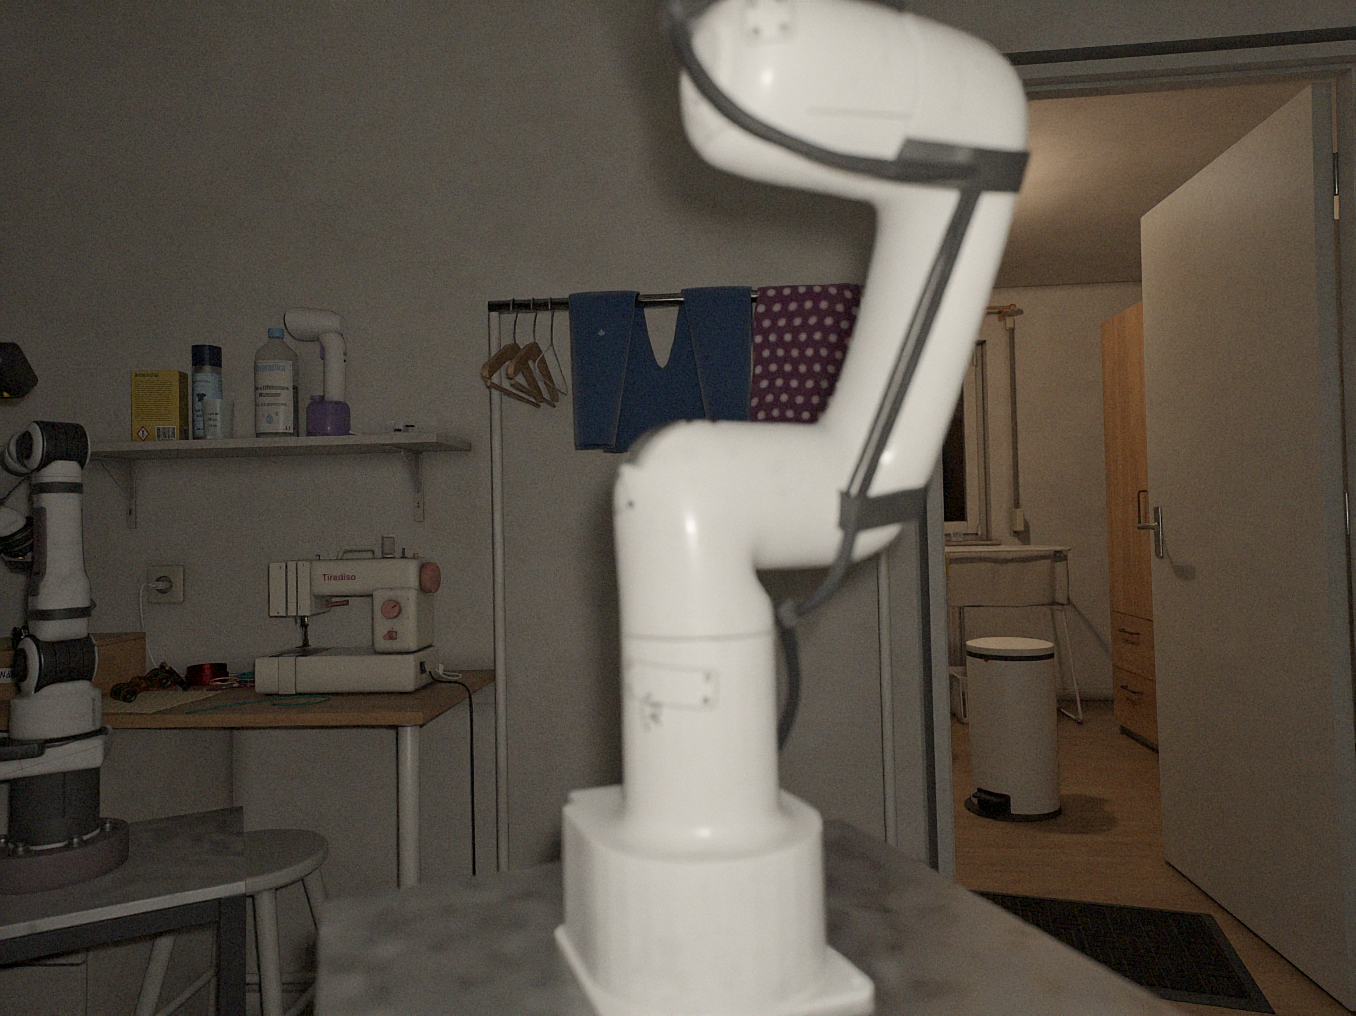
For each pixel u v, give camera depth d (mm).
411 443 1820
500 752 1784
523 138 2024
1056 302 5327
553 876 601
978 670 3307
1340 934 1978
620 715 1979
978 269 448
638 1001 423
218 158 2077
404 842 1574
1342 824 1965
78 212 2100
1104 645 5264
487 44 2034
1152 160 3496
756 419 1770
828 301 1750
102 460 1986
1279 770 2179
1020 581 4637
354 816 2020
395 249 2041
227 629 2052
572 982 462
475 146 2032
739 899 417
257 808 2037
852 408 502
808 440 482
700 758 438
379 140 2049
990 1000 438
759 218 1979
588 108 2014
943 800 1922
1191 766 2613
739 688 444
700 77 372
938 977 460
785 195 1976
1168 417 2694
